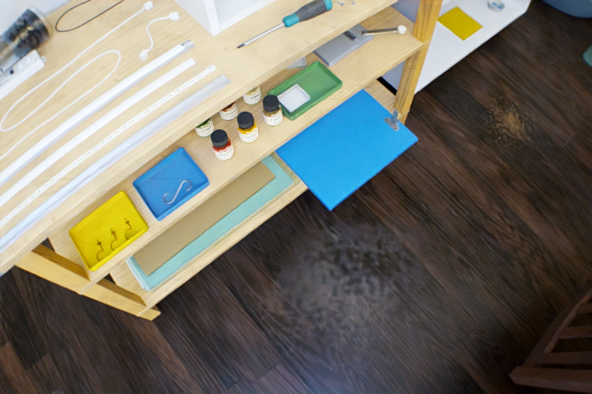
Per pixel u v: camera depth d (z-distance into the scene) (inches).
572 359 30.20
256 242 56.63
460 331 50.69
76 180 25.69
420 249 55.36
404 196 58.50
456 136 62.10
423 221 56.92
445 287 53.13
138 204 37.92
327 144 55.49
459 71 67.19
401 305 52.50
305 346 50.95
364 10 30.87
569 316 36.98
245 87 28.50
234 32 30.33
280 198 53.49
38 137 27.42
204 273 55.13
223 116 40.19
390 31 43.92
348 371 49.47
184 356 50.78
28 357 50.47
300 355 50.52
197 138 40.48
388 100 58.92
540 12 73.66
